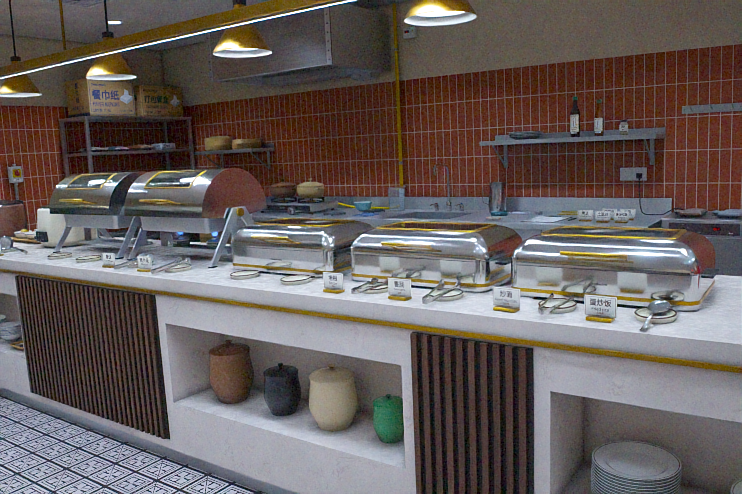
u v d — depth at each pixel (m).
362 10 4.938
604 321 1.776
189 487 2.702
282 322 2.393
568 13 4.436
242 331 2.523
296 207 5.374
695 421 1.924
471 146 5.000
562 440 1.947
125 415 3.047
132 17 5.194
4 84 3.928
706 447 1.916
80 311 3.135
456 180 5.117
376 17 5.093
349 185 5.716
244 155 6.389
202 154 6.295
